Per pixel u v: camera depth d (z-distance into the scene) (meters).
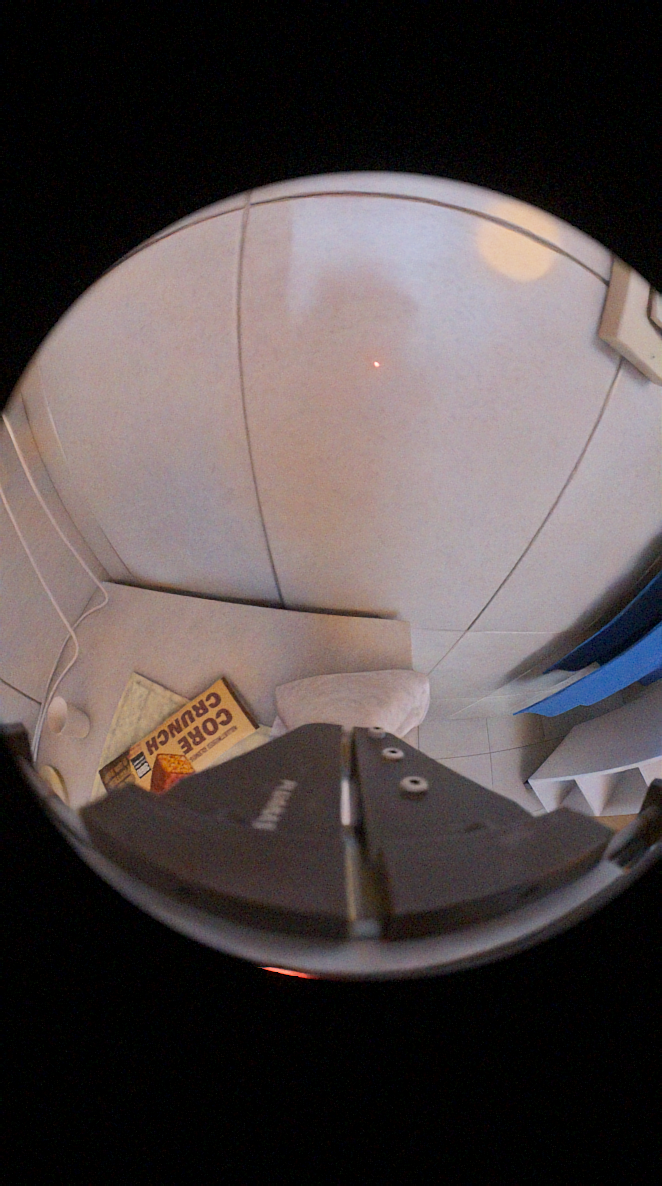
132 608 0.238
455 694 0.614
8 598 0.085
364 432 0.150
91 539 0.216
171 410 0.124
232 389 0.122
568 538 0.205
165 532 0.214
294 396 0.130
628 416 0.105
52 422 0.089
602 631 0.283
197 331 0.086
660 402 0.083
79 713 0.125
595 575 0.243
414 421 0.142
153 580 0.279
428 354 0.109
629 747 0.387
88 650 0.185
